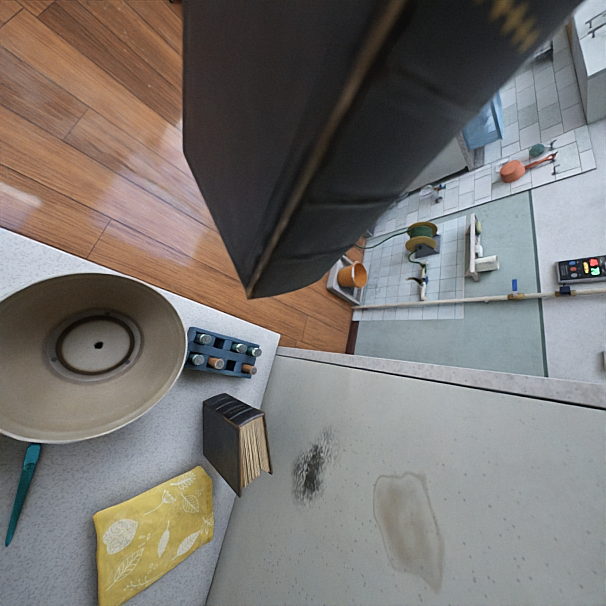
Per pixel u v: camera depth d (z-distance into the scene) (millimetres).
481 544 192
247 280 91
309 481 324
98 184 989
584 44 1272
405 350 1626
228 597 344
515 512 186
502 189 1571
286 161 54
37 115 887
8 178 826
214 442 347
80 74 981
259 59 52
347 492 283
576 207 1265
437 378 263
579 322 1093
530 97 1685
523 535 179
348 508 275
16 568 250
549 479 181
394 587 220
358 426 305
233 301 1347
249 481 300
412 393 274
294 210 56
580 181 1297
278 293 100
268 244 71
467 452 220
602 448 169
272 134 56
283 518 330
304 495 321
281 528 326
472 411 229
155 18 1196
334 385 357
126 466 317
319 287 1832
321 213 60
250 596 320
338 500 286
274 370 476
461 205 1740
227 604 341
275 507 347
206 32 68
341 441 314
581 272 1126
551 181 1386
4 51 845
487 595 180
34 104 884
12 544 250
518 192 1496
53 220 892
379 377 311
